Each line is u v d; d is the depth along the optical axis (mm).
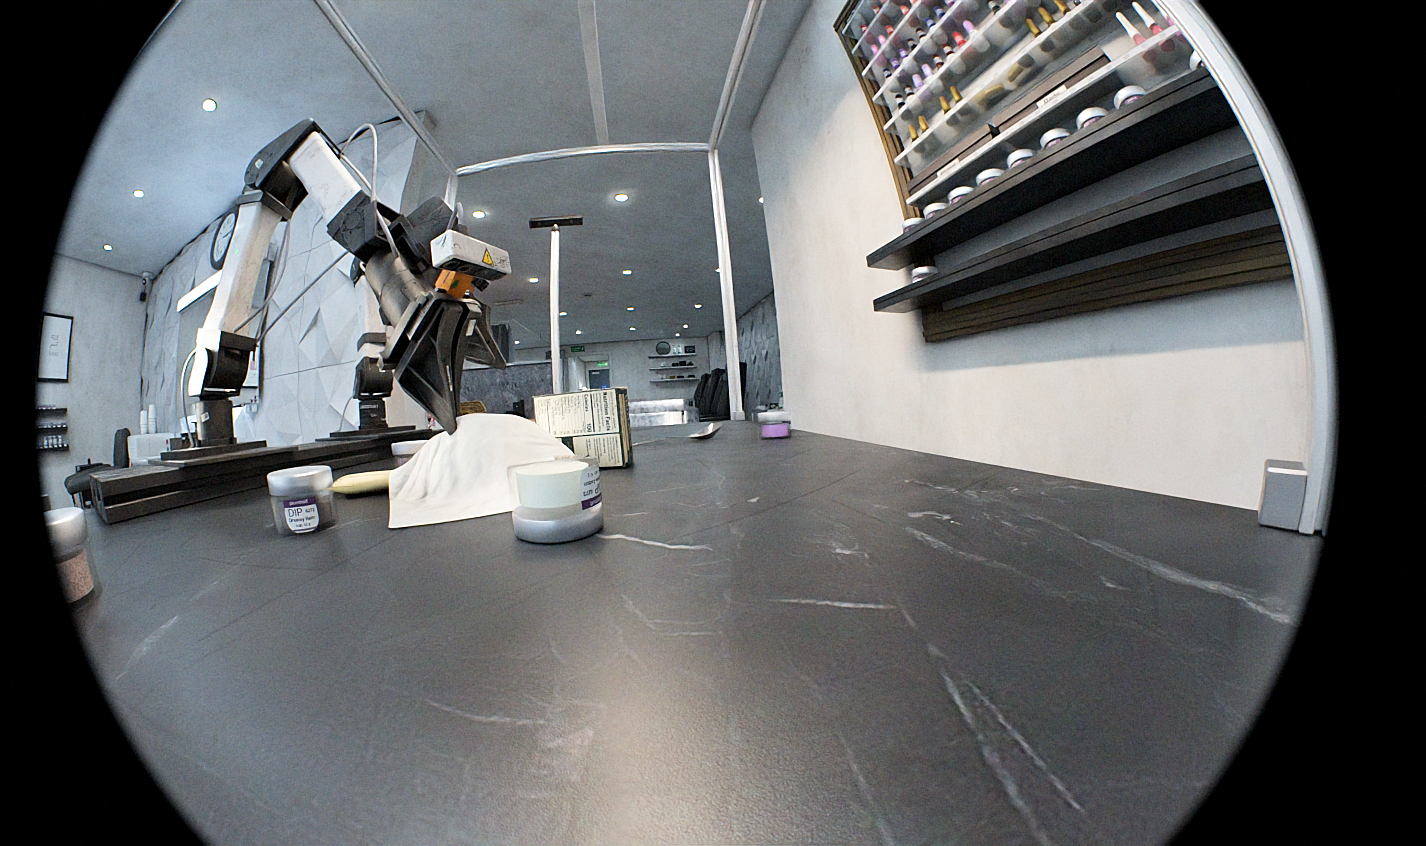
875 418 889
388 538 167
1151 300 187
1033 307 379
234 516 140
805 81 914
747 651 88
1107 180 199
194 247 717
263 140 587
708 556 158
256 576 82
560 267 3244
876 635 84
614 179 1914
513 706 64
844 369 1029
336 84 604
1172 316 160
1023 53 204
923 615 87
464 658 79
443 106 1011
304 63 410
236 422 865
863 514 188
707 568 145
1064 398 356
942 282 488
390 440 562
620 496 277
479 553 160
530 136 1390
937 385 652
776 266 1465
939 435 653
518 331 5753
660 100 1277
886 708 56
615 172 1840
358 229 252
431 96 926
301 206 918
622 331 6714
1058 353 361
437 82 865
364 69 397
